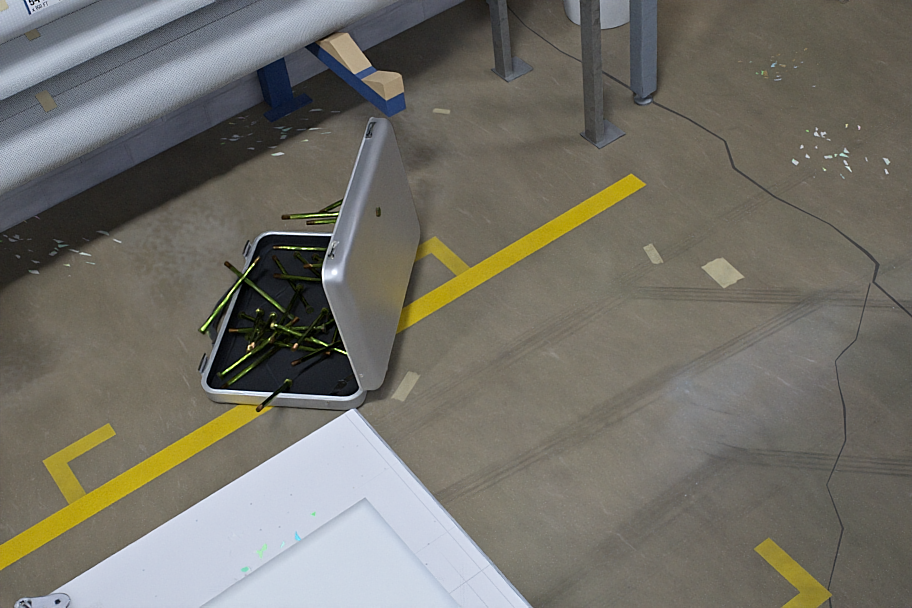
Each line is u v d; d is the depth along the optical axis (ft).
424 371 8.184
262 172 9.765
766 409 7.669
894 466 7.288
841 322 8.077
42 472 7.960
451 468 7.628
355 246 7.356
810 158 9.177
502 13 9.810
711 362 7.970
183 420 8.126
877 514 7.083
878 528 7.021
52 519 7.695
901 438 7.415
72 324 8.845
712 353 8.019
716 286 8.412
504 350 8.232
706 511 7.220
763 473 7.355
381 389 8.120
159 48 8.130
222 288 8.926
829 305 8.187
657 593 6.896
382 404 8.033
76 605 3.933
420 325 8.468
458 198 9.304
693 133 9.514
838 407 7.620
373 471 4.161
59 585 7.364
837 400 7.657
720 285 8.414
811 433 7.511
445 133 9.844
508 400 7.941
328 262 7.193
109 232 9.478
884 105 9.491
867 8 10.352
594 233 8.890
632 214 8.980
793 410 7.642
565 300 8.478
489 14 10.898
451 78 10.327
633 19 9.311
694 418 7.683
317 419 8.007
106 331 8.760
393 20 10.741
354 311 7.348
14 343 8.779
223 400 8.113
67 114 7.883
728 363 7.949
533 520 7.309
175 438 8.030
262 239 9.048
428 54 10.593
